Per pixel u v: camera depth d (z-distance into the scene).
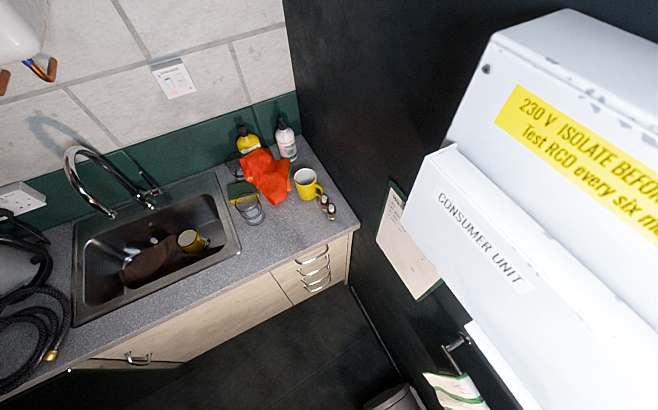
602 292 0.174
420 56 0.368
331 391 1.407
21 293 0.780
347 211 0.950
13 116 0.679
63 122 0.738
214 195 1.011
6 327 0.780
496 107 0.205
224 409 1.385
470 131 0.236
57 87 0.676
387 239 0.748
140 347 0.968
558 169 0.181
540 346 0.211
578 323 0.172
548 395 0.226
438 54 0.340
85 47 0.642
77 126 0.761
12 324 0.787
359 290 1.454
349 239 1.108
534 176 0.199
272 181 0.974
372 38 0.449
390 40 0.411
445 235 0.268
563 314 0.179
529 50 0.175
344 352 1.503
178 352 1.207
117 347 0.881
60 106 0.707
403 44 0.389
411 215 0.315
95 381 0.914
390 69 0.439
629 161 0.146
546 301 0.188
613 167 0.154
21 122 0.695
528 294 0.200
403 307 0.884
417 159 0.473
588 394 0.187
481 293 0.253
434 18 0.323
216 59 0.795
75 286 0.839
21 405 0.792
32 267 0.828
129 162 0.915
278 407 1.380
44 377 0.726
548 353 0.206
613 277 0.178
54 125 0.734
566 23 0.191
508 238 0.198
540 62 0.170
